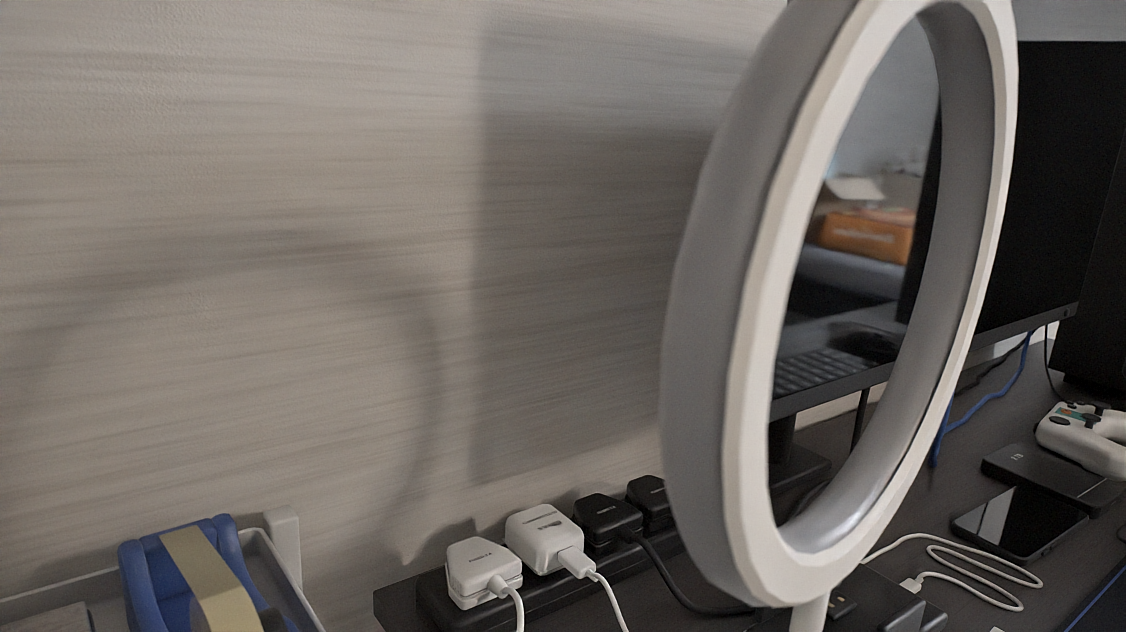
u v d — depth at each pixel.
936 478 0.749
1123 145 0.938
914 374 0.366
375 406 0.520
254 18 0.407
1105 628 0.538
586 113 0.561
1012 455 0.775
